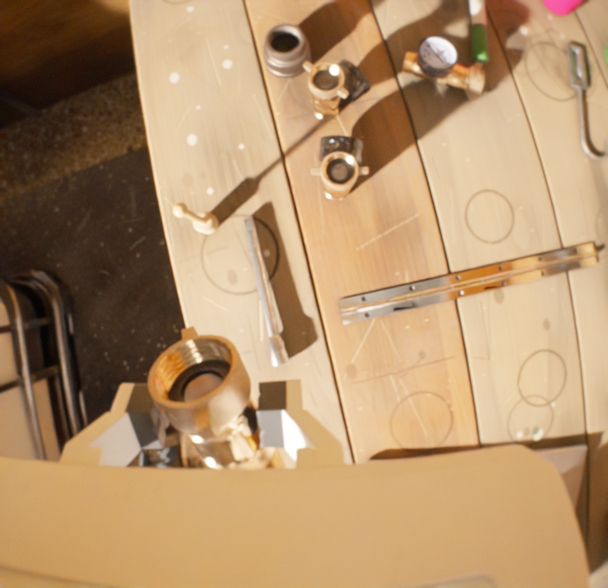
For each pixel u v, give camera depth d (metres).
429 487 0.110
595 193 0.472
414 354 0.491
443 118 0.477
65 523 0.101
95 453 0.132
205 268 0.496
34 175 1.417
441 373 0.491
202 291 0.497
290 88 0.482
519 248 0.480
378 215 0.485
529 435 0.490
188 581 0.090
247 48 0.482
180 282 0.498
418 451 0.496
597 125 0.467
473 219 0.481
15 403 1.076
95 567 0.091
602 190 0.471
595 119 0.467
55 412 1.347
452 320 0.487
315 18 0.477
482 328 0.487
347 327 0.492
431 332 0.489
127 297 1.417
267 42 0.431
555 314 0.482
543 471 0.109
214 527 0.103
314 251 0.490
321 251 0.490
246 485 0.113
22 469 0.115
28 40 0.966
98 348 1.430
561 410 0.487
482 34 0.451
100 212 1.408
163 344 1.419
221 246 0.494
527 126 0.473
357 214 0.486
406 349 0.491
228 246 0.494
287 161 0.487
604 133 0.467
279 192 0.489
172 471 0.118
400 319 0.490
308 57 0.461
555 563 0.085
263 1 0.478
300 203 0.488
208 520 0.104
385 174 0.483
